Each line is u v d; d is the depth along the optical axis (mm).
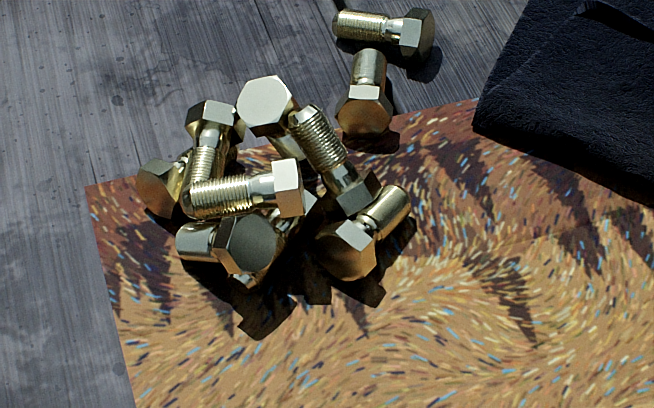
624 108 484
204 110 449
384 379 414
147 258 450
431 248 451
